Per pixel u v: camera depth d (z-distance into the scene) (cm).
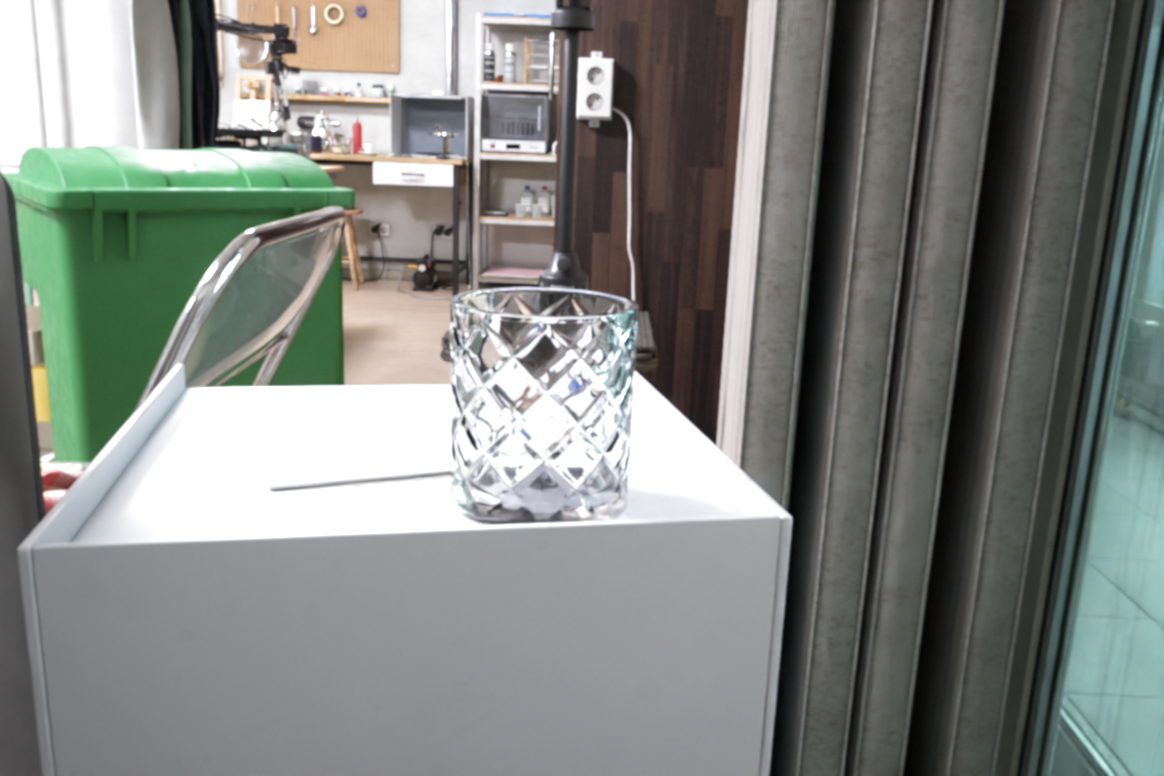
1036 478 97.6
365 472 49.8
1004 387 95.3
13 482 59.0
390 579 39.5
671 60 226.2
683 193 233.2
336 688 40.2
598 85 223.7
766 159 92.0
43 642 37.5
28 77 239.1
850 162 92.9
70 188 153.0
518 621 41.0
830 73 105.3
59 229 154.8
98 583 37.3
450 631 40.5
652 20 224.3
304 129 587.3
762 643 43.5
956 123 89.9
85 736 38.7
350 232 574.1
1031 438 96.5
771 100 90.9
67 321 158.3
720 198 233.2
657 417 61.0
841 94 98.8
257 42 575.7
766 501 44.0
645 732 43.5
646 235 235.9
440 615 40.3
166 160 169.5
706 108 228.5
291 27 573.0
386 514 45.2
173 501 45.8
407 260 597.4
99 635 37.8
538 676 41.8
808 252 93.6
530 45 572.7
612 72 224.1
